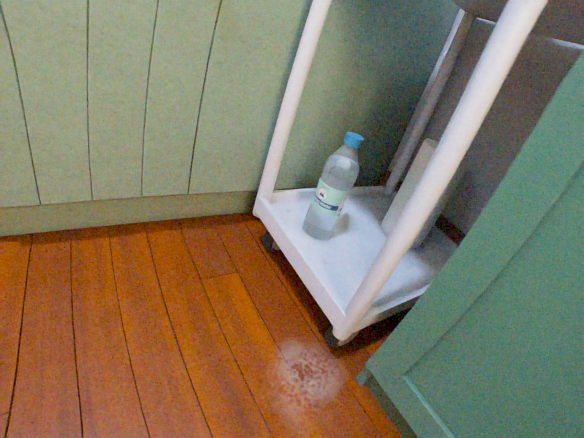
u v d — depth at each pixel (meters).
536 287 0.271
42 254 0.527
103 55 0.399
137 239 0.647
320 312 0.642
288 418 0.444
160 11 0.401
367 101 0.726
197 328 0.527
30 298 0.451
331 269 0.566
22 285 0.463
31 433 0.317
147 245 0.643
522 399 0.282
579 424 0.241
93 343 0.437
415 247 0.705
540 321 0.268
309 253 0.584
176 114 0.523
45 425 0.328
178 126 0.539
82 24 0.359
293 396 0.477
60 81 0.388
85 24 0.361
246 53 0.514
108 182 0.531
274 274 0.692
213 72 0.508
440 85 0.702
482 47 0.644
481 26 0.635
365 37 0.606
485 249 0.310
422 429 0.388
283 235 0.582
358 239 0.669
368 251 0.644
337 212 0.591
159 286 0.571
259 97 0.585
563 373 0.250
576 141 0.226
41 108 0.394
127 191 0.564
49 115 0.407
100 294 0.511
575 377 0.242
